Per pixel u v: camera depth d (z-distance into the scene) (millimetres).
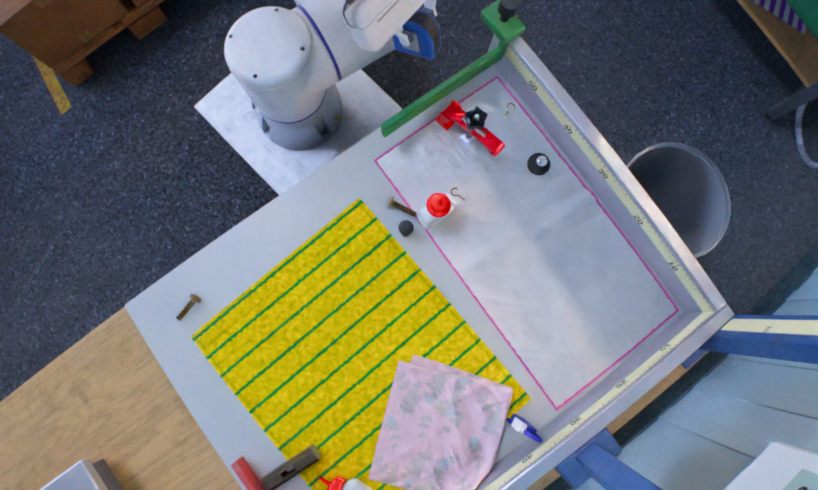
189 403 785
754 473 376
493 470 755
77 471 697
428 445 773
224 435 779
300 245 823
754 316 670
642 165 1409
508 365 799
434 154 847
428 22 679
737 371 1362
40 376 798
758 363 1316
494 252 822
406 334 801
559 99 759
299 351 795
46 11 1362
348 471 770
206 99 1052
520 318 809
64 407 791
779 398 1103
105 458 781
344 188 838
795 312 1397
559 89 761
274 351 795
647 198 738
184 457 784
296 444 775
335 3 790
